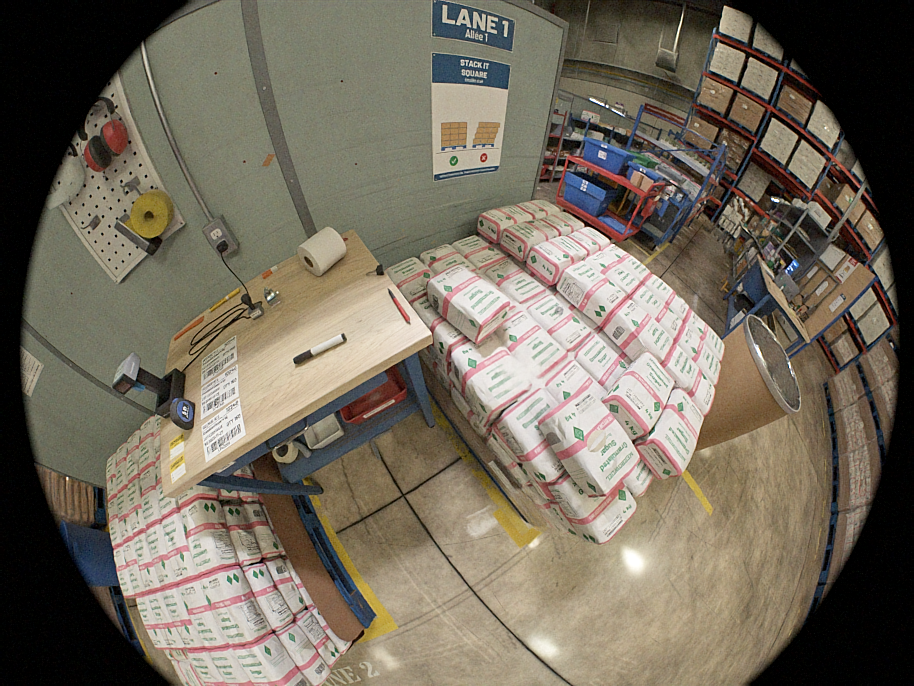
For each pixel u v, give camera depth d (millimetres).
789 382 447
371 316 531
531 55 486
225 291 576
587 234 918
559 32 398
